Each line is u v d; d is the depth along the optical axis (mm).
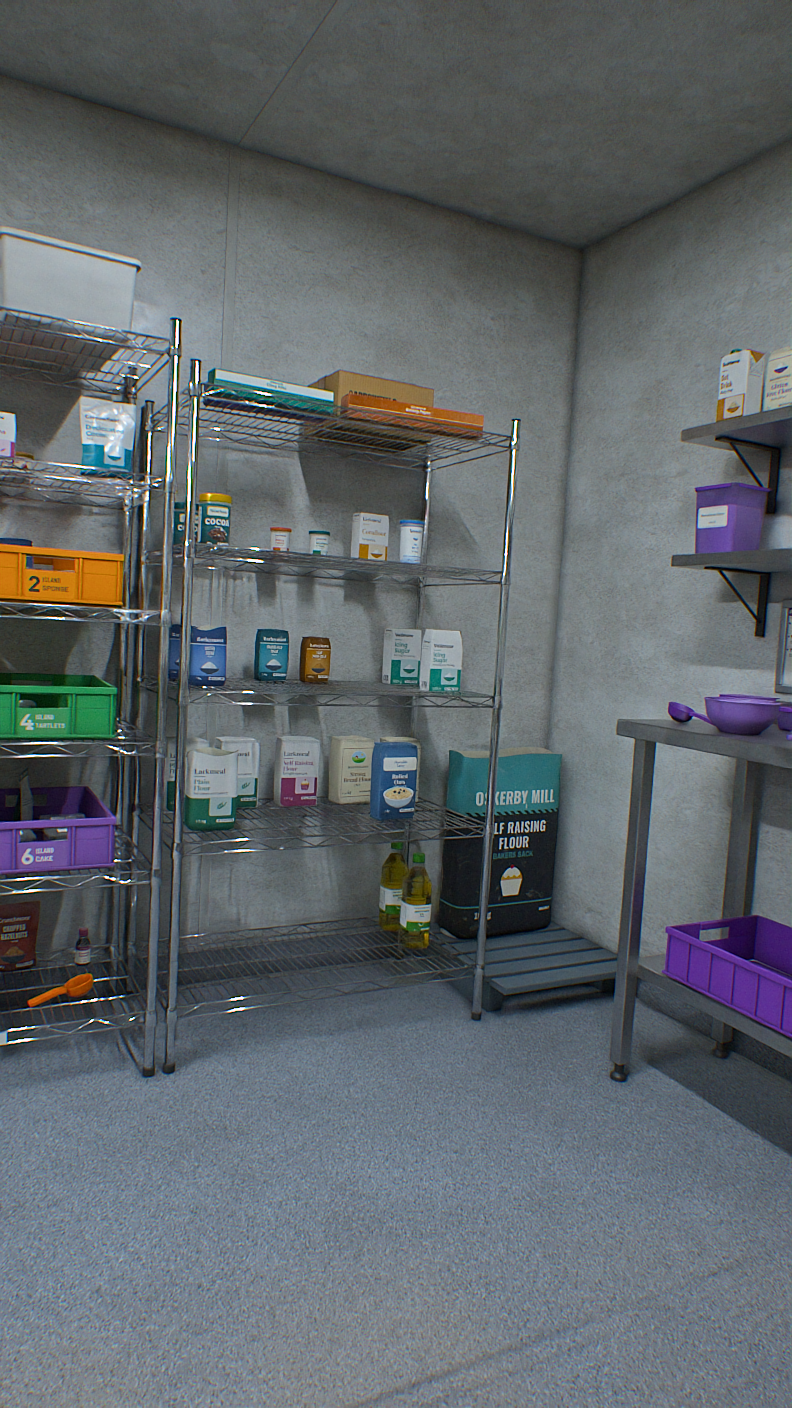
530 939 2947
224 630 2265
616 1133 2019
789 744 1849
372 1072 2232
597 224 2883
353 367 2750
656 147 2415
